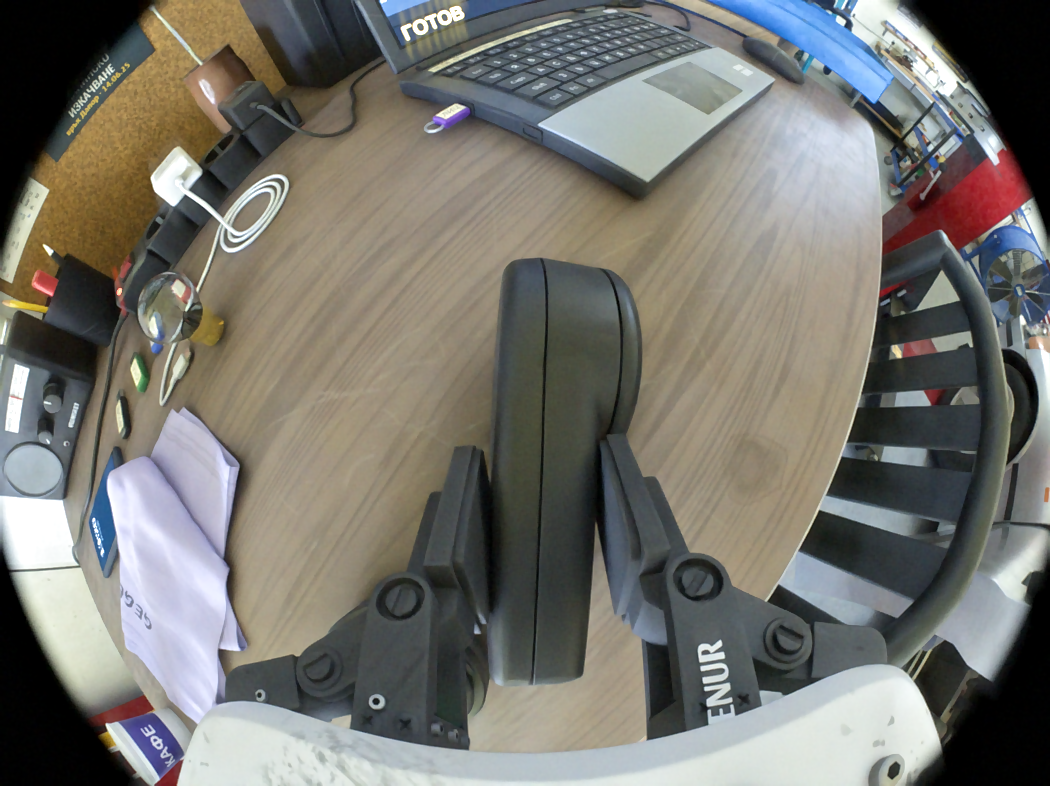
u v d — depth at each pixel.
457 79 0.187
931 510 0.121
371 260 0.174
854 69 0.186
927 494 0.131
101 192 0.137
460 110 0.182
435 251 0.173
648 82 0.181
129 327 0.181
